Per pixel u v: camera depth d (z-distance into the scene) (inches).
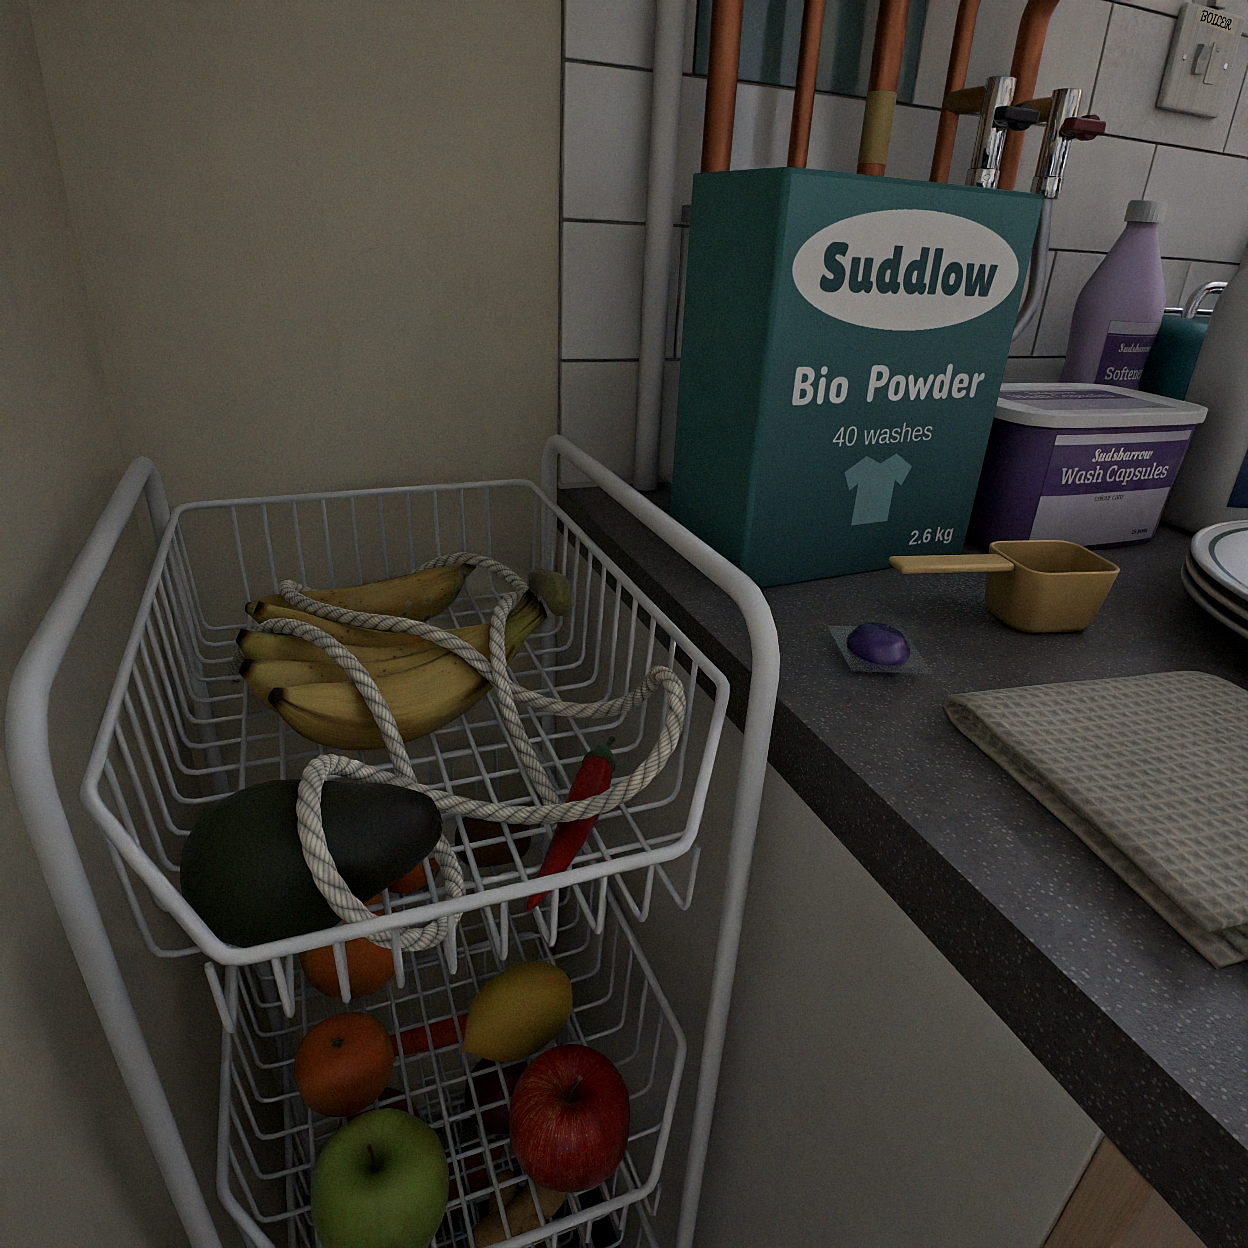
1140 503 23.38
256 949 10.69
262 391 22.49
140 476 17.94
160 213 19.86
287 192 20.69
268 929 11.80
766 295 16.87
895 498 20.54
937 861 11.64
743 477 18.74
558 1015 21.31
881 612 19.03
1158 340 29.59
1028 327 31.27
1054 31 26.35
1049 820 12.34
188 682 19.11
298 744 27.54
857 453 19.38
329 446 23.80
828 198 16.25
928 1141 12.60
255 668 16.28
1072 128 23.13
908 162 26.45
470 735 18.42
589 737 27.23
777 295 16.72
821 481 19.28
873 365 18.49
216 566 24.03
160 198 19.72
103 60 18.17
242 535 23.94
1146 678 15.63
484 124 21.70
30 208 16.01
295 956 31.36
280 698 15.29
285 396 22.77
